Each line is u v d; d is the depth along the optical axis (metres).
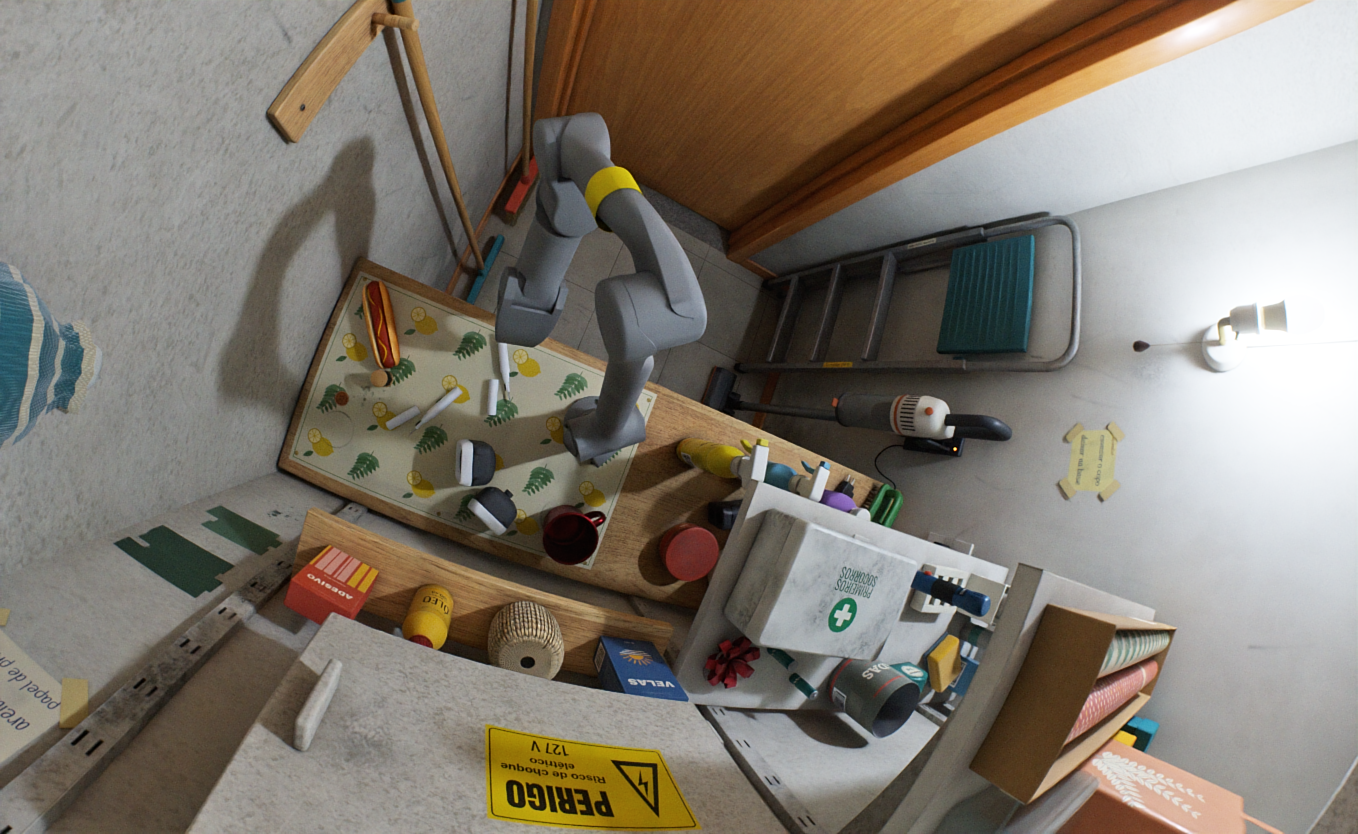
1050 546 0.600
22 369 0.079
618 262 1.656
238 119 0.256
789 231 1.413
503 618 0.390
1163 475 0.428
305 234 0.468
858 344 1.388
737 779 0.229
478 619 0.418
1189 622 0.290
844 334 1.478
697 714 0.307
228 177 0.282
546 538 0.720
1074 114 0.518
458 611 0.412
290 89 0.291
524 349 0.738
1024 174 0.732
